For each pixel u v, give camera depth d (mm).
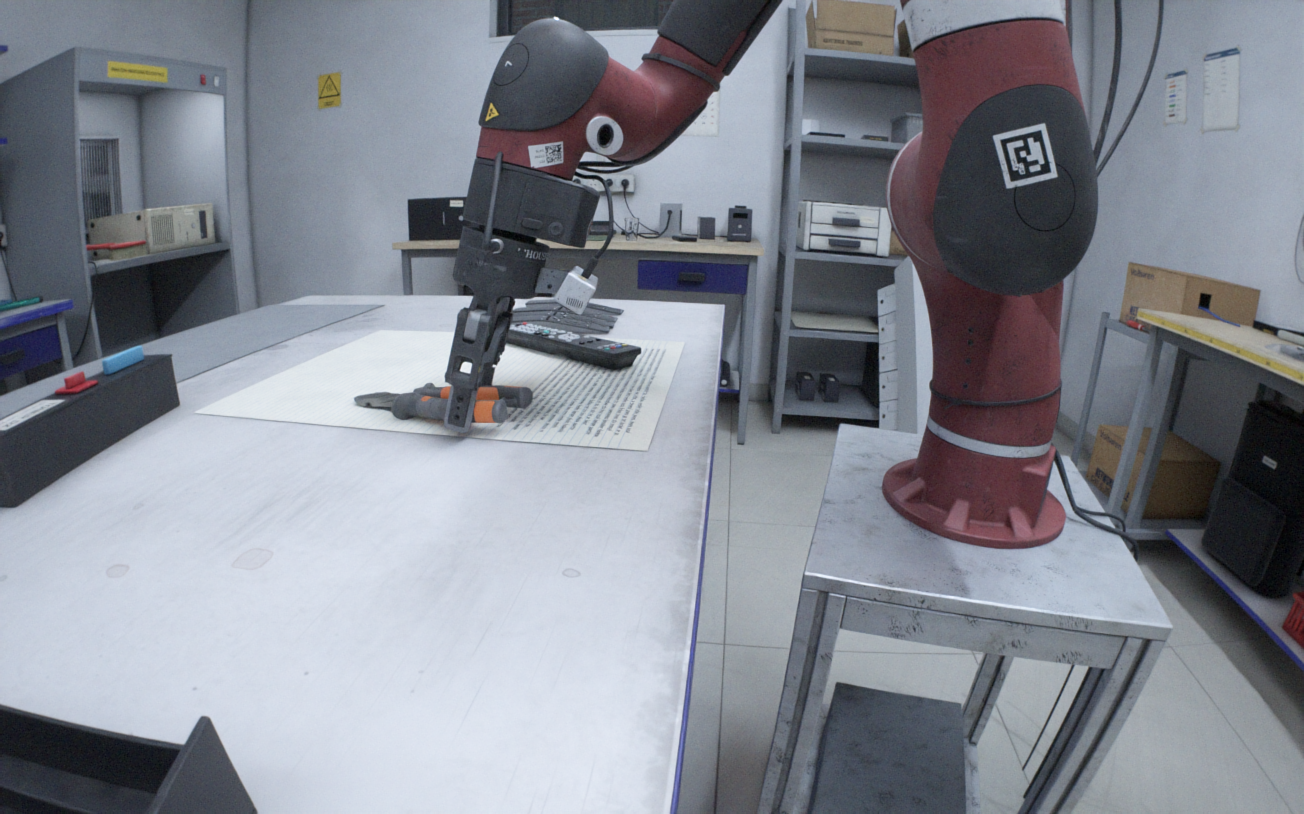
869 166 2683
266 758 197
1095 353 1896
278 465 452
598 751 220
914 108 2562
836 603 514
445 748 216
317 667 250
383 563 335
